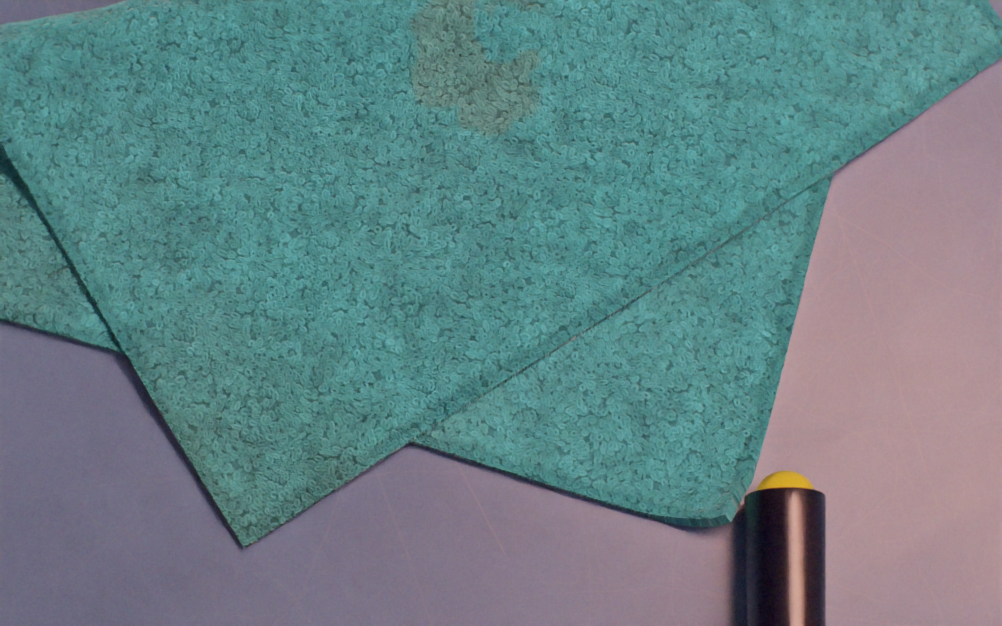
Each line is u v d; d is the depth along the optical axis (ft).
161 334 1.475
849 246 1.519
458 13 1.521
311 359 1.467
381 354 1.468
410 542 1.447
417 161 1.518
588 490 1.446
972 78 1.565
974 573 1.434
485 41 1.522
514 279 1.486
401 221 1.502
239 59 1.518
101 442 1.474
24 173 1.504
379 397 1.458
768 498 1.386
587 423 1.462
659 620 1.426
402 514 1.454
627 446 1.456
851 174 1.539
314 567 1.442
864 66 1.542
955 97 1.560
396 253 1.494
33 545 1.448
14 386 1.489
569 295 1.482
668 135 1.523
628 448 1.456
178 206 1.508
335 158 1.520
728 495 1.423
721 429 1.458
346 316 1.478
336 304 1.481
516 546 1.446
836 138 1.521
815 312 1.502
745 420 1.460
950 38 1.558
